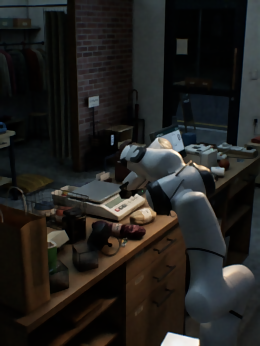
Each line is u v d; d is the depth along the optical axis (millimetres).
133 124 6767
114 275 1992
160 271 2243
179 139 2805
